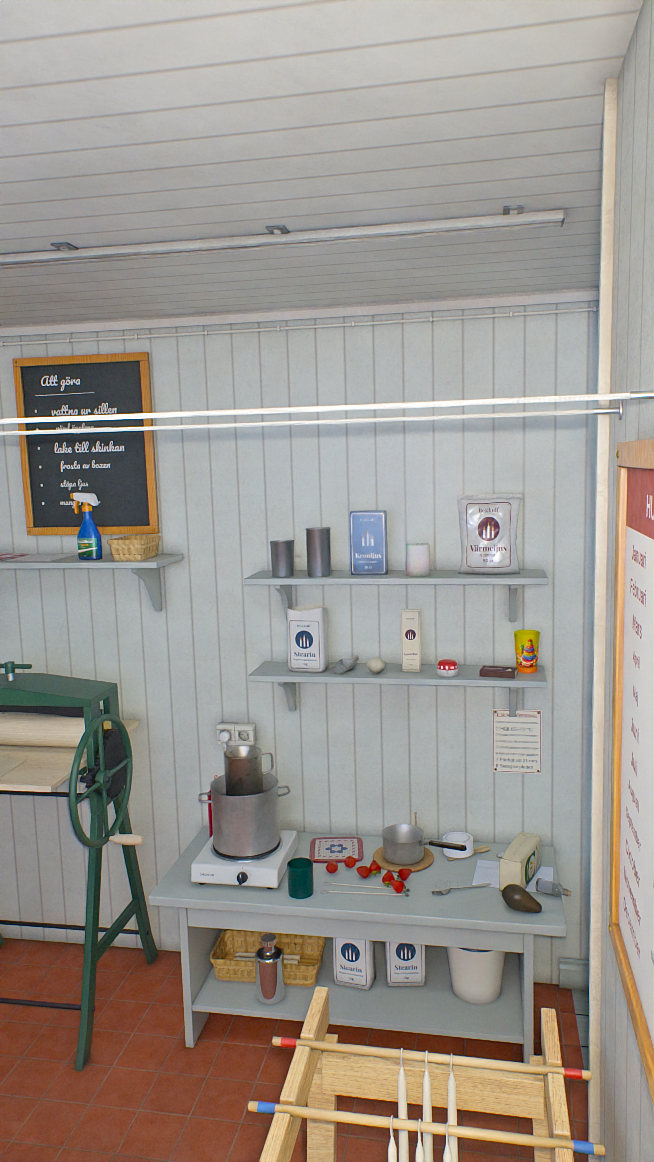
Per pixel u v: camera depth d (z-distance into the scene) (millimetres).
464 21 973
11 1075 2549
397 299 2627
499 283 2433
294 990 2679
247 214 1689
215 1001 2637
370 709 2883
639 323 953
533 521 2692
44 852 3202
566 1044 2608
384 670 2751
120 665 3033
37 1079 2529
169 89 1123
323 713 2917
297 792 2977
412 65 1075
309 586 2860
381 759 2902
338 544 2821
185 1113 2378
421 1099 1299
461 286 2458
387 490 2764
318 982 2716
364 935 2483
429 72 1096
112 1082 2505
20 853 3222
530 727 2788
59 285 2298
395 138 1314
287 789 2982
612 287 1164
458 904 2478
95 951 2638
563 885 2846
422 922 2422
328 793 2956
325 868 2717
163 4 919
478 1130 1086
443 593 2779
